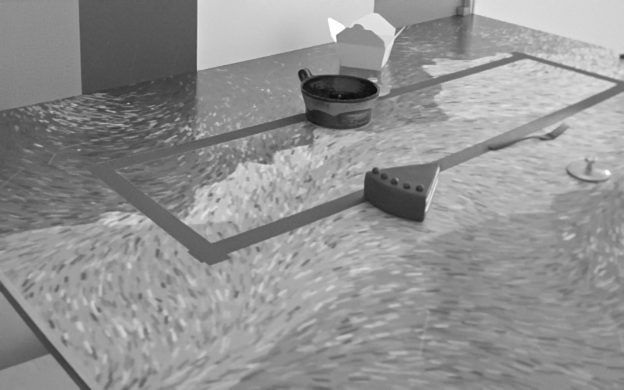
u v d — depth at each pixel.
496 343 0.900
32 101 1.696
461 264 1.084
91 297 1.005
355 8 2.232
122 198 1.286
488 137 1.539
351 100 1.551
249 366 0.873
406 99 1.757
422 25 2.386
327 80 1.703
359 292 1.023
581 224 1.181
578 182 1.329
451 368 0.858
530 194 1.292
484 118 1.640
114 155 1.452
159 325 0.950
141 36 1.829
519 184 1.331
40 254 1.105
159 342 0.915
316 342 0.917
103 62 1.783
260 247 1.141
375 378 0.847
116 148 1.483
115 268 1.077
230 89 1.815
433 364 0.868
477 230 1.179
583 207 1.237
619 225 1.170
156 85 1.835
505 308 0.972
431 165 1.302
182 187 1.330
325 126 1.587
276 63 2.009
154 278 1.055
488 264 1.081
